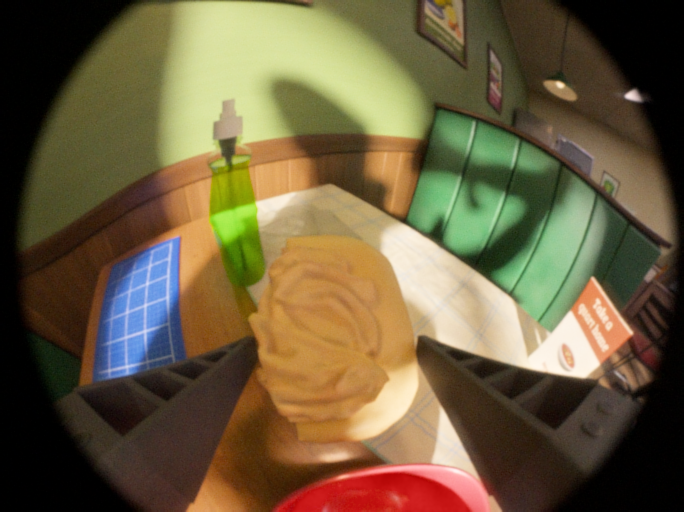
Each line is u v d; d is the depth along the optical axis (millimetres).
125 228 275
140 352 146
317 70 391
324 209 466
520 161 514
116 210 232
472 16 386
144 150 238
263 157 450
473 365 59
